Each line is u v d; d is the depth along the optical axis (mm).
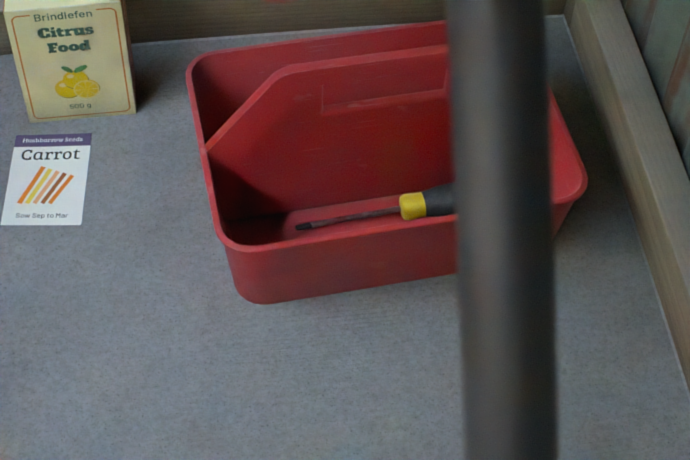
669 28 1289
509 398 291
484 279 286
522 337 287
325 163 1237
